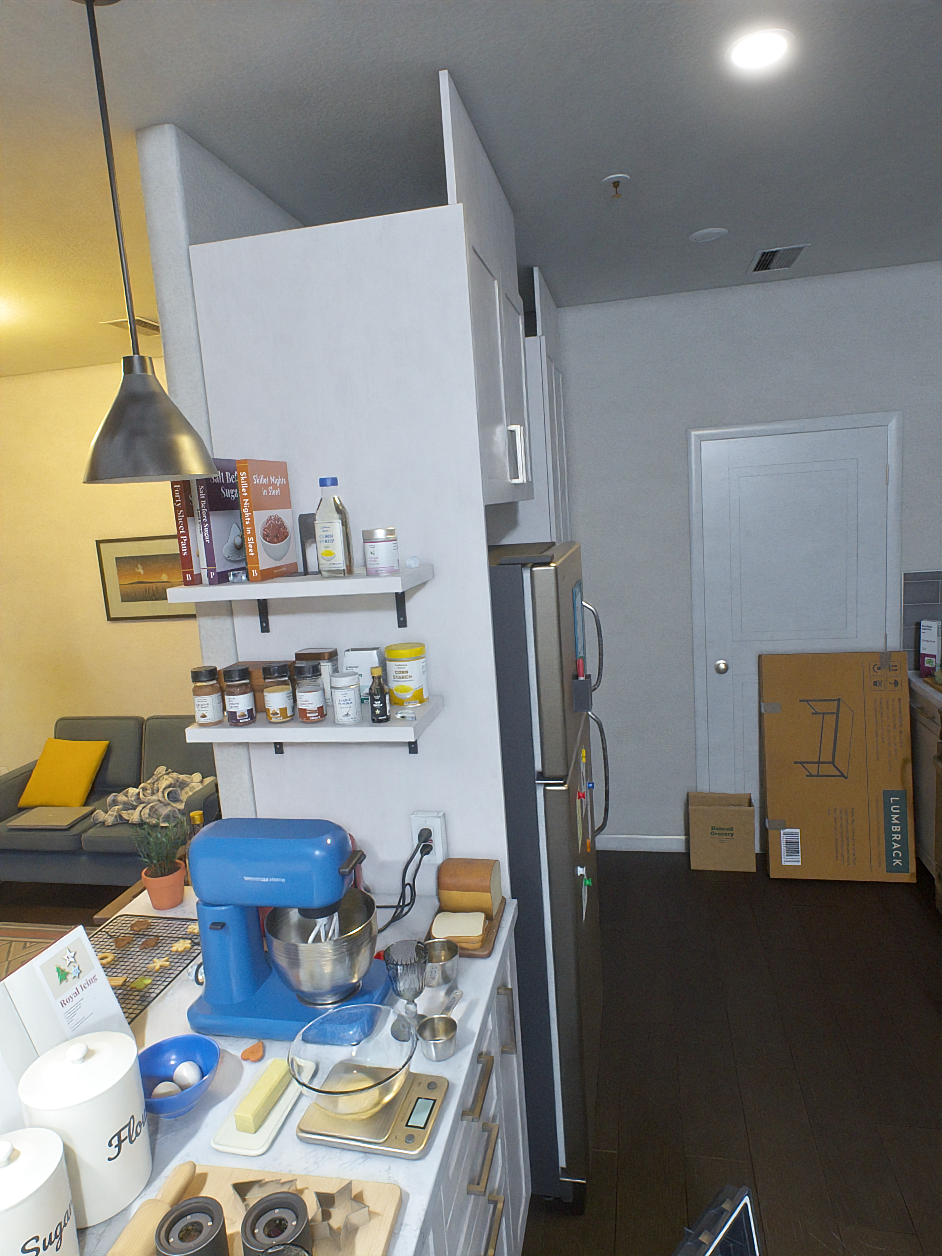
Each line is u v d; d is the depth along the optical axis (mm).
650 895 3606
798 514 3628
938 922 3227
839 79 1738
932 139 2095
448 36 1469
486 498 1752
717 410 3628
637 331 3643
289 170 1996
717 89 1742
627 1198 2078
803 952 3091
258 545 1626
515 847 1903
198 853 1430
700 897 3557
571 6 1406
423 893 1902
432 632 1785
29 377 4337
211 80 1559
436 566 1757
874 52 1636
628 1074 2517
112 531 4391
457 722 1810
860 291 3426
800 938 3186
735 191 2368
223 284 1750
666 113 1838
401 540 1764
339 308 1705
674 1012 2796
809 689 3615
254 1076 1329
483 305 1834
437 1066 1321
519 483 2245
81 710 4635
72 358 4023
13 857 3865
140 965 1688
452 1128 1204
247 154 1890
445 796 1847
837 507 3589
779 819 3641
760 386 3573
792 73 1697
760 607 3733
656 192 2329
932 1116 2269
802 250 3026
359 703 1626
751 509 3667
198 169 1813
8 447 4439
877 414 3486
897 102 1867
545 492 3131
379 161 1982
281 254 1712
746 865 3749
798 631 3717
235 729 1648
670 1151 2215
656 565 3804
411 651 1699
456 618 1768
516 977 1901
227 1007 1453
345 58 1517
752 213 2576
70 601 4524
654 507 3760
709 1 1421
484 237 1912
